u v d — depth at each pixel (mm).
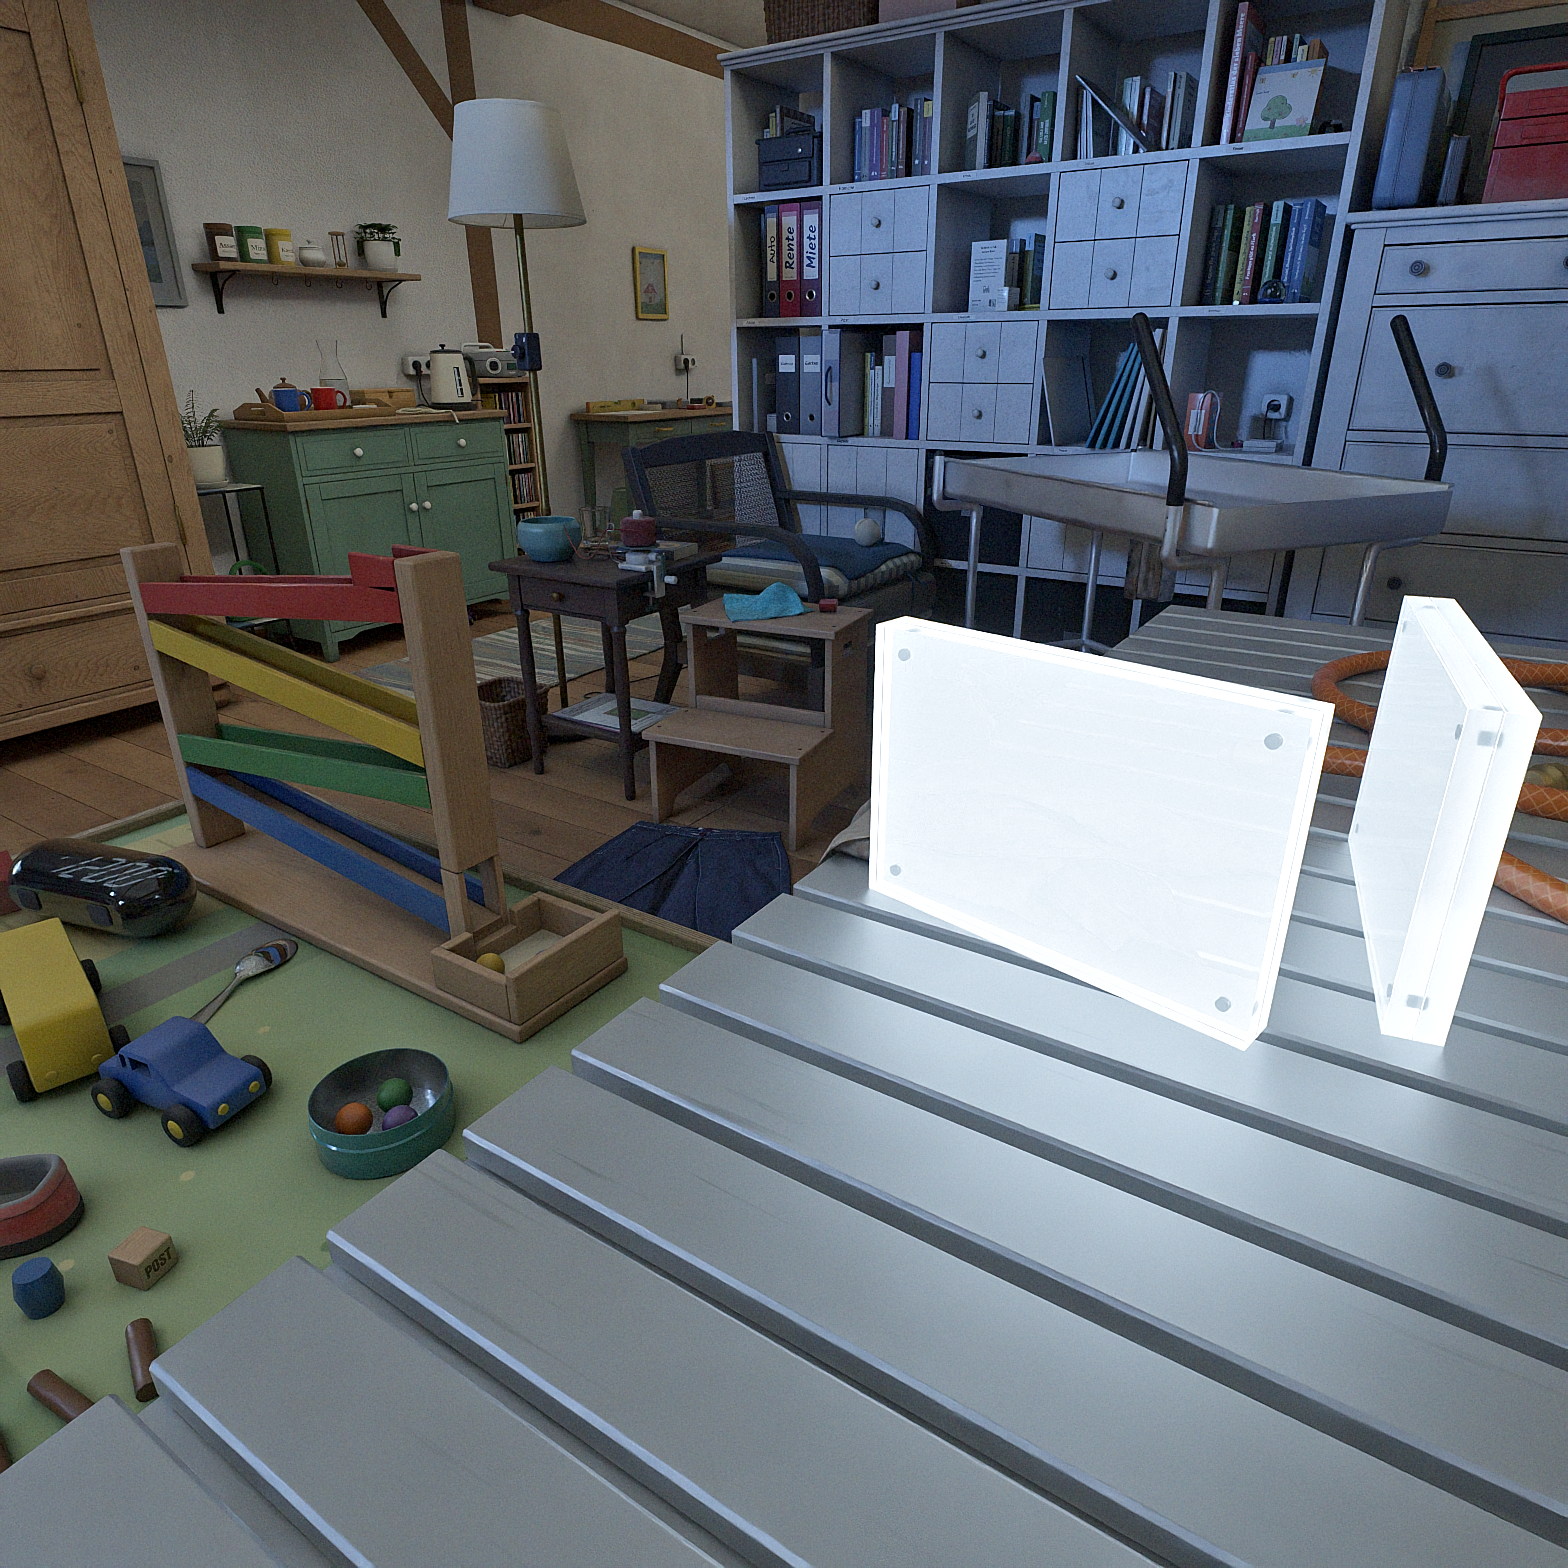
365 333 3991
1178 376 2792
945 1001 401
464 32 4069
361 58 3754
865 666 2496
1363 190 2529
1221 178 2734
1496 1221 299
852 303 3153
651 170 5056
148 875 940
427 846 1124
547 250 4633
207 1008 859
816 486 3434
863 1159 323
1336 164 2638
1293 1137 338
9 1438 522
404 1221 301
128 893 928
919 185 2926
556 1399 251
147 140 3246
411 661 795
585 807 2522
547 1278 282
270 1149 711
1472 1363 257
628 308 5122
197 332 3487
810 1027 387
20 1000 754
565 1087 356
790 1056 371
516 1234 297
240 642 1002
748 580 2873
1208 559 1868
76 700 2876
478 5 4082
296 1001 873
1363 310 2403
